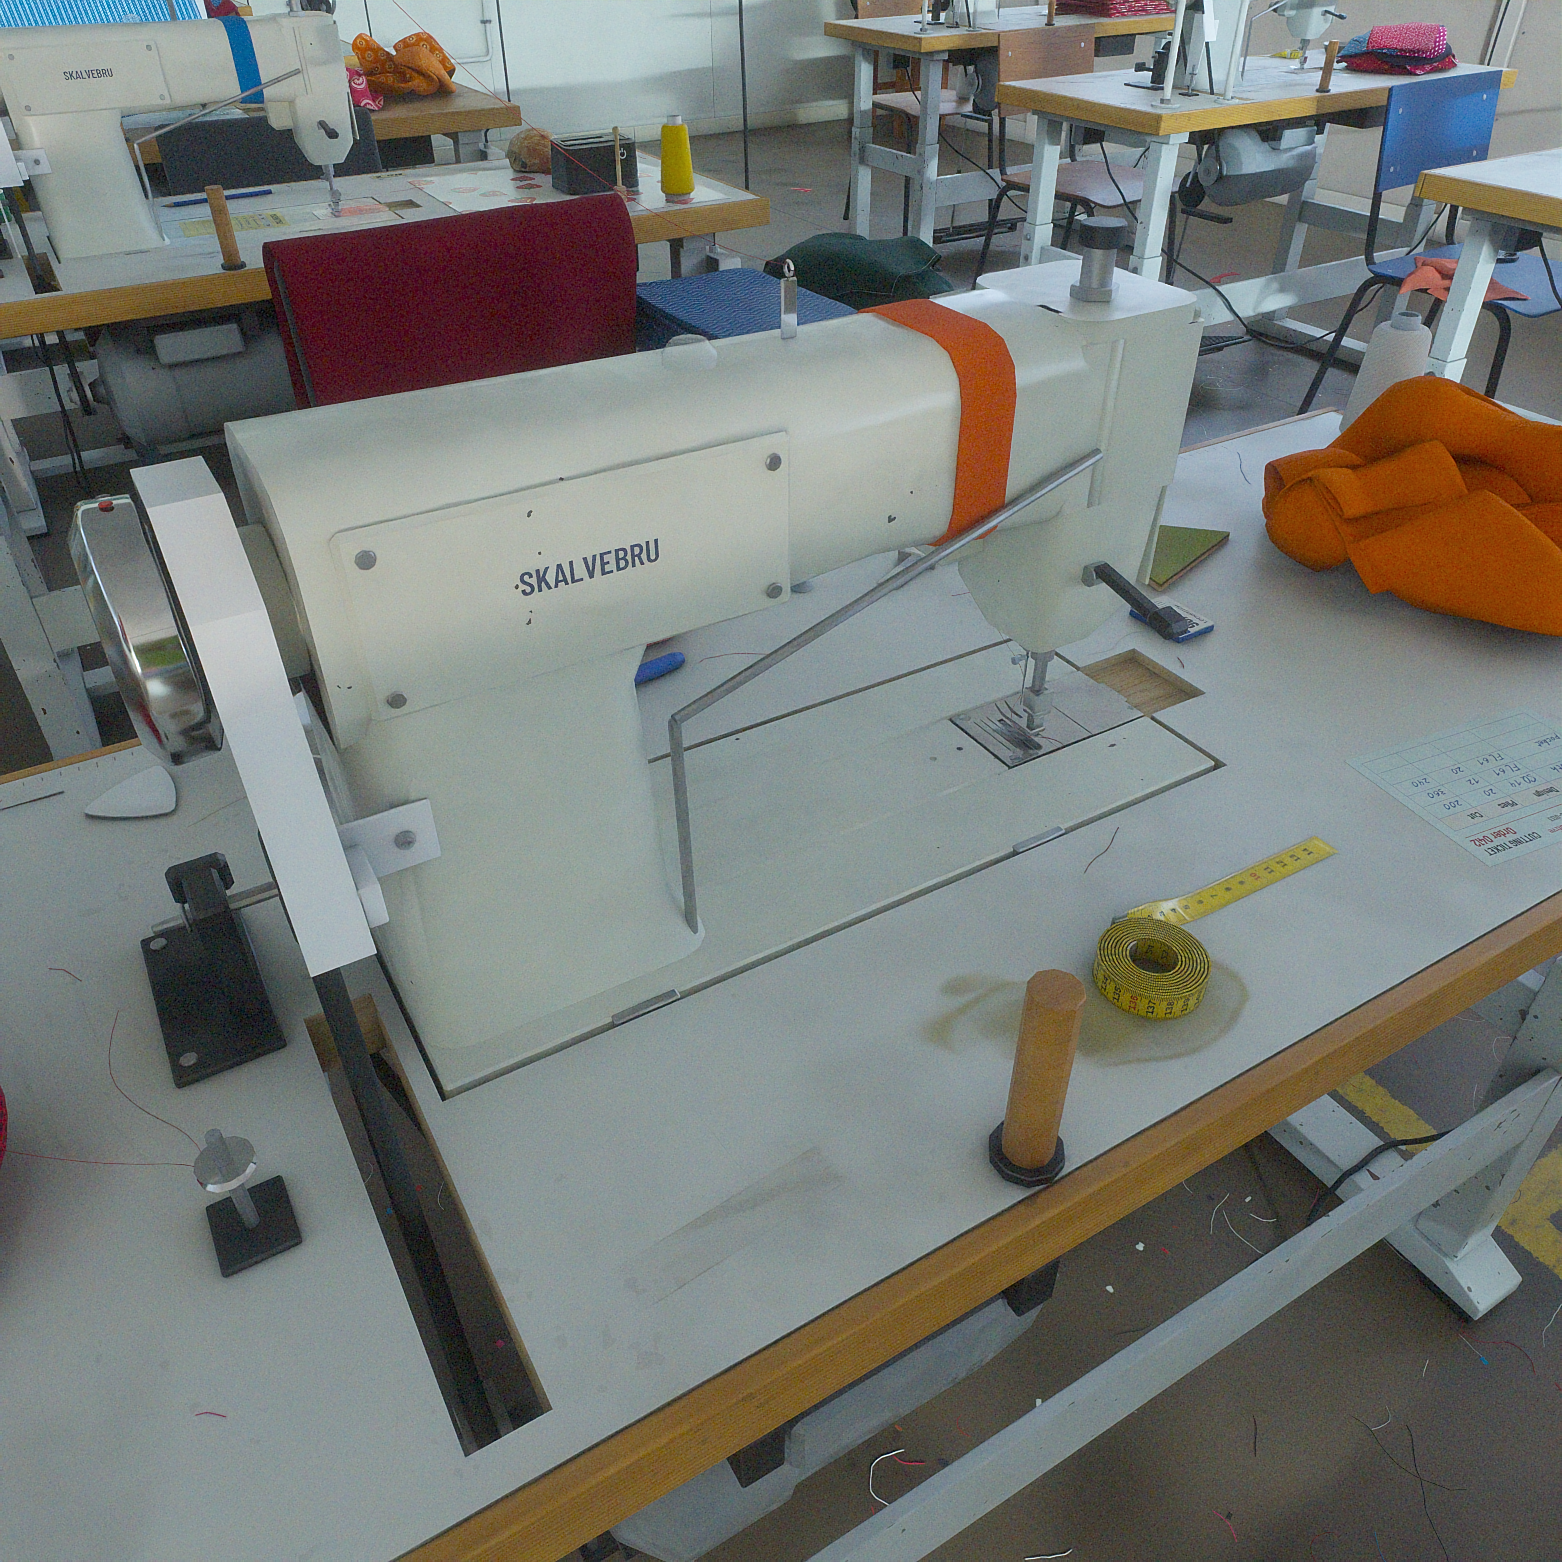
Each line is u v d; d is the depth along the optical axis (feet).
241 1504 1.330
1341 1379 3.894
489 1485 1.343
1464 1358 3.945
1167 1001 1.843
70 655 7.204
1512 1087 3.620
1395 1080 4.840
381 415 1.536
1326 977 1.938
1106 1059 1.810
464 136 8.973
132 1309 1.511
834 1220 1.601
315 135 5.886
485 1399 1.733
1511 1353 3.957
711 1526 1.752
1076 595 2.166
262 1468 1.359
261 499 1.447
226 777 2.389
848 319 1.873
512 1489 1.340
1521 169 6.828
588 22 19.687
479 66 19.216
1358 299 8.978
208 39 5.475
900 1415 1.954
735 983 1.939
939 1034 1.849
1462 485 2.852
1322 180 16.306
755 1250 1.567
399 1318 1.498
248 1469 1.359
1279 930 2.024
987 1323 1.730
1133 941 1.936
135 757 2.445
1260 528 3.229
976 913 2.063
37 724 6.932
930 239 13.554
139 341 5.302
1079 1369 3.927
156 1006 1.892
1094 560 2.136
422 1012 1.819
